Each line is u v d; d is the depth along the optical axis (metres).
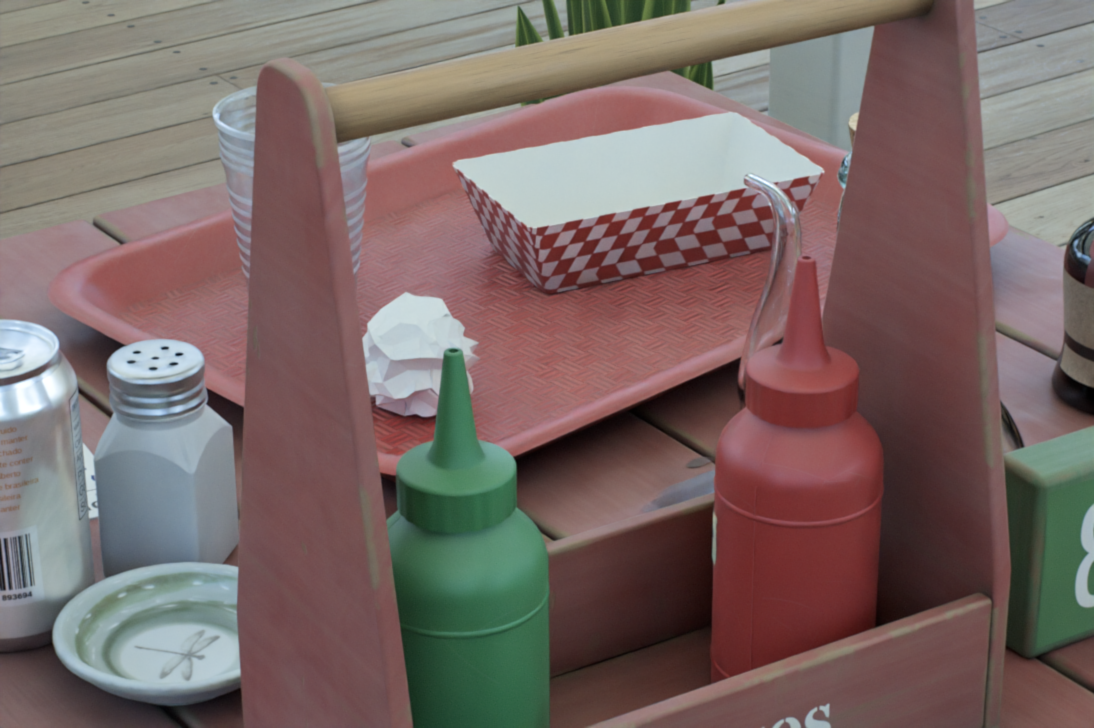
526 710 0.978
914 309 1.036
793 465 1.014
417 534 0.955
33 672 1.117
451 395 0.942
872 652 1.011
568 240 1.408
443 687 0.962
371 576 0.898
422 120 0.891
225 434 1.176
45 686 1.107
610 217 1.409
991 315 1.006
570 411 1.266
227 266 1.461
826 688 1.006
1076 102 3.784
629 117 1.631
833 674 1.005
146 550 1.168
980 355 1.008
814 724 1.009
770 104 2.693
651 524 1.091
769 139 1.504
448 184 1.556
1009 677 1.108
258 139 0.893
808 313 1.011
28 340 1.113
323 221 0.865
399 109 0.883
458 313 1.412
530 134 1.598
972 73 0.980
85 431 1.305
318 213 0.867
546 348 1.375
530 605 0.962
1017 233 1.506
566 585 1.079
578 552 1.076
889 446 1.071
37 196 3.515
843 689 1.011
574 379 1.344
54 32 4.076
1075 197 3.485
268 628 0.986
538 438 1.243
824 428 1.019
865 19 0.970
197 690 1.065
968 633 1.035
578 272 1.428
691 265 1.464
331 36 4.051
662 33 0.929
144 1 4.199
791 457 1.015
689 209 1.430
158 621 1.133
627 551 1.089
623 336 1.386
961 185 0.994
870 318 1.062
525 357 1.366
